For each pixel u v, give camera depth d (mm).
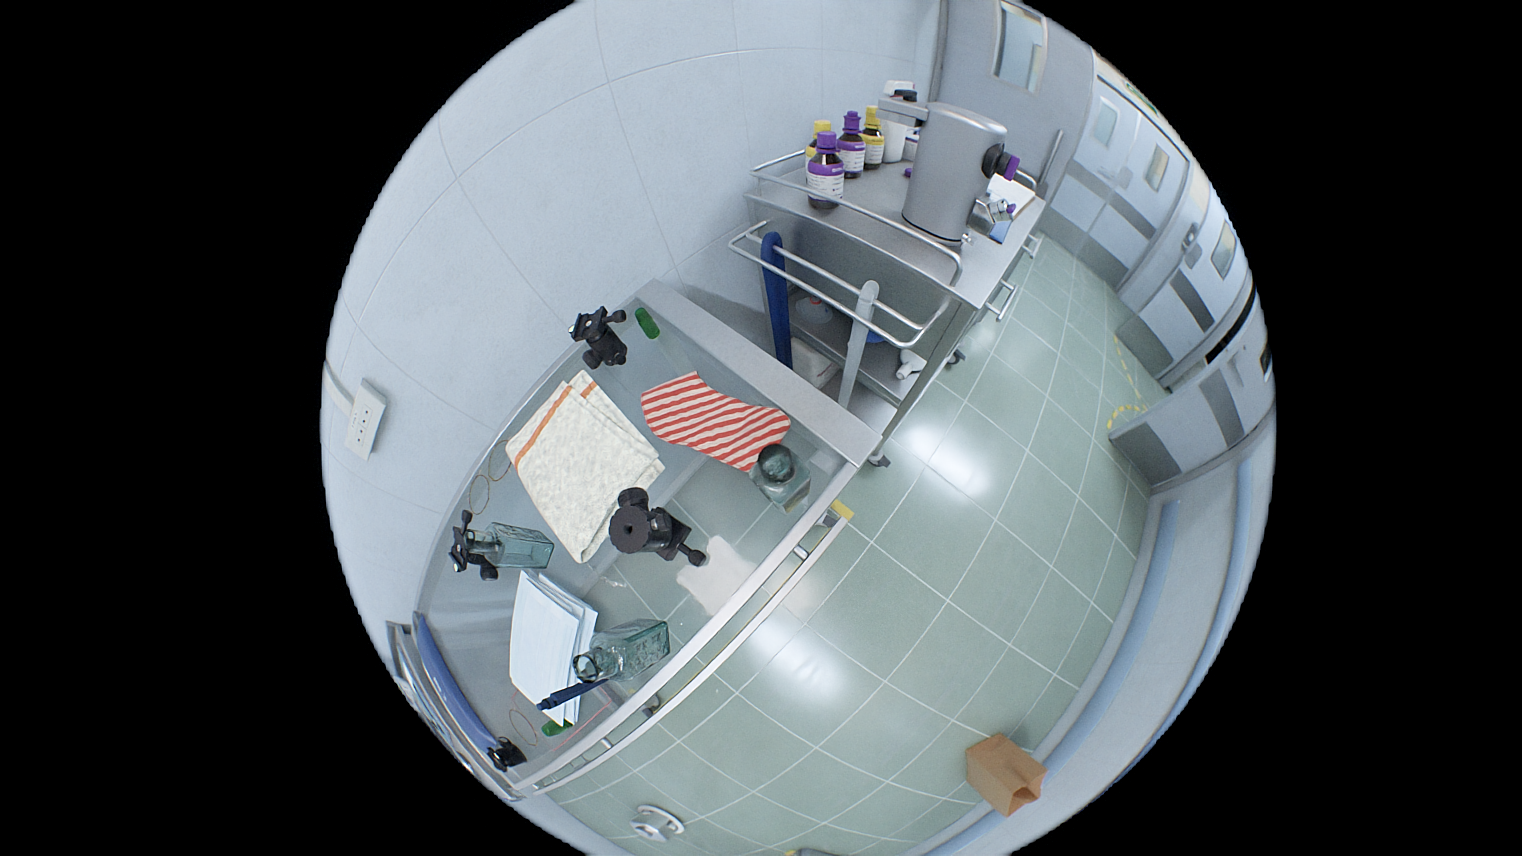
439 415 274
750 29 216
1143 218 1006
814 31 269
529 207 250
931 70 530
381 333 111
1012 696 760
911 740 736
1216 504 408
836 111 516
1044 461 1172
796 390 361
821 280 571
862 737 762
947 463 1191
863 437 335
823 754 734
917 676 860
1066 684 720
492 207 199
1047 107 398
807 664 904
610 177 320
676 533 285
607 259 422
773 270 475
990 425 1253
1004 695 770
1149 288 1350
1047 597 928
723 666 900
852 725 789
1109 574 912
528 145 177
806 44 299
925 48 417
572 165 257
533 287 338
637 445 319
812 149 423
